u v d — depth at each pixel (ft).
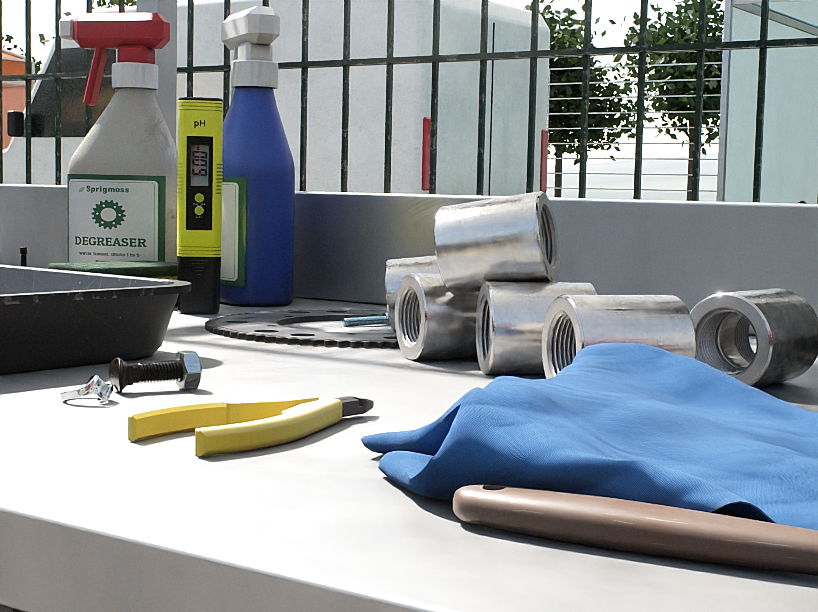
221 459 1.474
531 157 3.682
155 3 4.025
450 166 33.257
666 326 1.912
